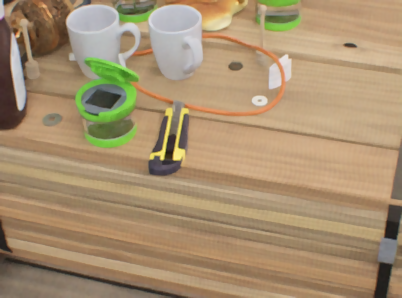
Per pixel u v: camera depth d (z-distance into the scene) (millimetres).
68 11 1390
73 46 1321
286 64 1316
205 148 1226
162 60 1321
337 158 1198
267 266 1288
